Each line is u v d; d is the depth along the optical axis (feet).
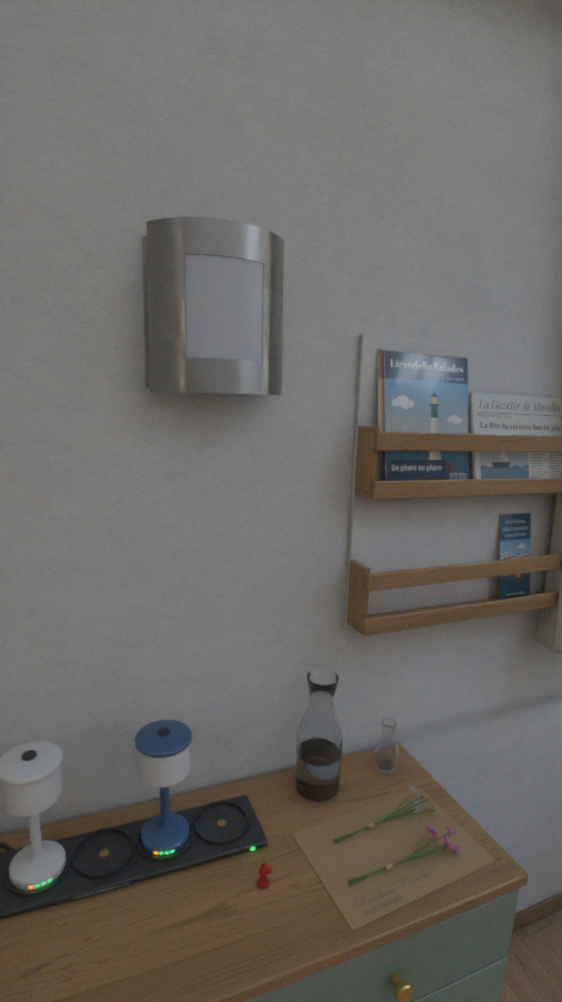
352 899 2.598
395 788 3.425
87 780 3.127
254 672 3.431
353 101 3.024
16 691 2.883
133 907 2.516
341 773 3.560
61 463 2.773
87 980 2.163
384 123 3.119
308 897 2.609
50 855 2.664
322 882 2.693
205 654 3.277
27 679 2.895
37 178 2.504
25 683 2.894
